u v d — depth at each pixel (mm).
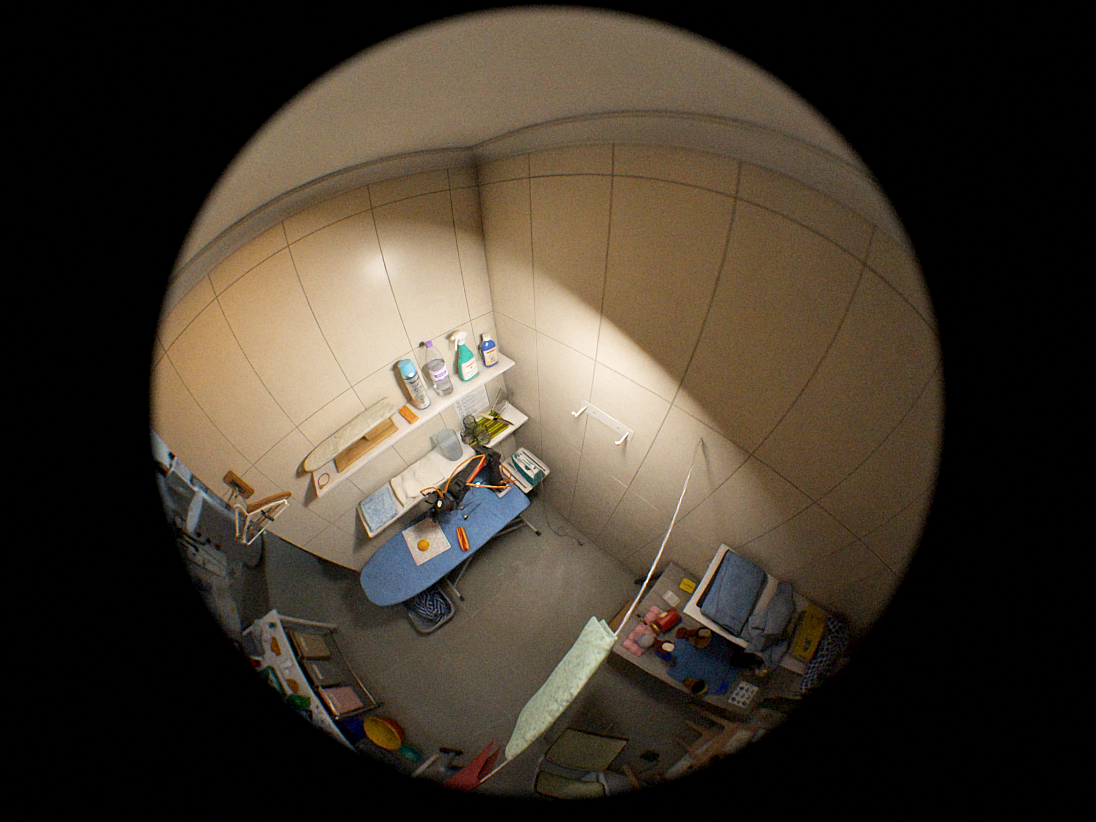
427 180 598
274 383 538
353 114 119
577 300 784
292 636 626
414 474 1205
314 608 1230
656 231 476
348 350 742
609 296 689
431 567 1130
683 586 1088
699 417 678
